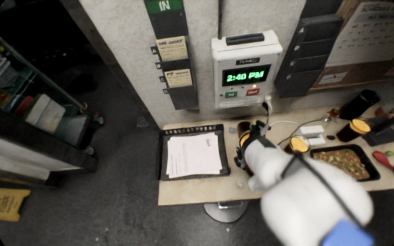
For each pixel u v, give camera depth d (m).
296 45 0.468
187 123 0.906
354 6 0.432
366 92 0.691
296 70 0.531
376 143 0.695
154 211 1.365
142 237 1.274
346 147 0.697
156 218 1.335
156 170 0.719
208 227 1.260
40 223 1.419
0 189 1.394
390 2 0.419
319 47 0.478
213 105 0.791
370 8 0.437
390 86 0.742
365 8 0.437
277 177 0.240
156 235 1.270
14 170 1.248
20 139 1.014
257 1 0.419
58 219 1.420
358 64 0.605
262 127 0.409
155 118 0.861
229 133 0.842
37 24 2.682
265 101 0.736
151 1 0.403
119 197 1.460
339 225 0.143
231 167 0.746
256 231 1.212
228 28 0.474
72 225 1.381
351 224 0.147
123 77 0.605
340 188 0.151
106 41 0.487
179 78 0.526
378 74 0.655
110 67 0.564
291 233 0.153
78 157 1.434
